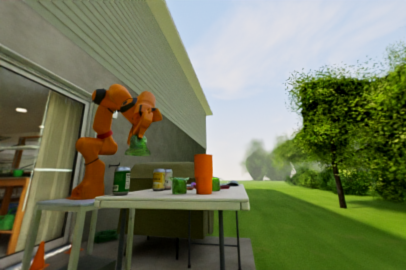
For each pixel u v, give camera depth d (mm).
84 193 1062
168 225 1832
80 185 1093
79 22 2517
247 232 2859
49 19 2114
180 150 6629
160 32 5371
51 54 2126
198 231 1746
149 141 4327
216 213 4389
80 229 868
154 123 4652
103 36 2958
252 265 1660
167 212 1876
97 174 1121
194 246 2124
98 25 2862
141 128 713
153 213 1903
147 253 1954
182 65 7211
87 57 2631
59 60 2213
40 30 2033
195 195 712
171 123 5878
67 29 2331
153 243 2244
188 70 7556
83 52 2569
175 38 5803
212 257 1830
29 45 1914
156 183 962
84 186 1073
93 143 1128
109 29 3111
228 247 2080
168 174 1056
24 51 1866
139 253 1959
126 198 686
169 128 5676
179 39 5847
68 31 2340
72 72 2373
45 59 2056
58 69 2192
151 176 2052
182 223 1807
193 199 635
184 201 641
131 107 850
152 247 2117
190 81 8428
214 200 619
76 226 866
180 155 6593
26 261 949
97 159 1133
